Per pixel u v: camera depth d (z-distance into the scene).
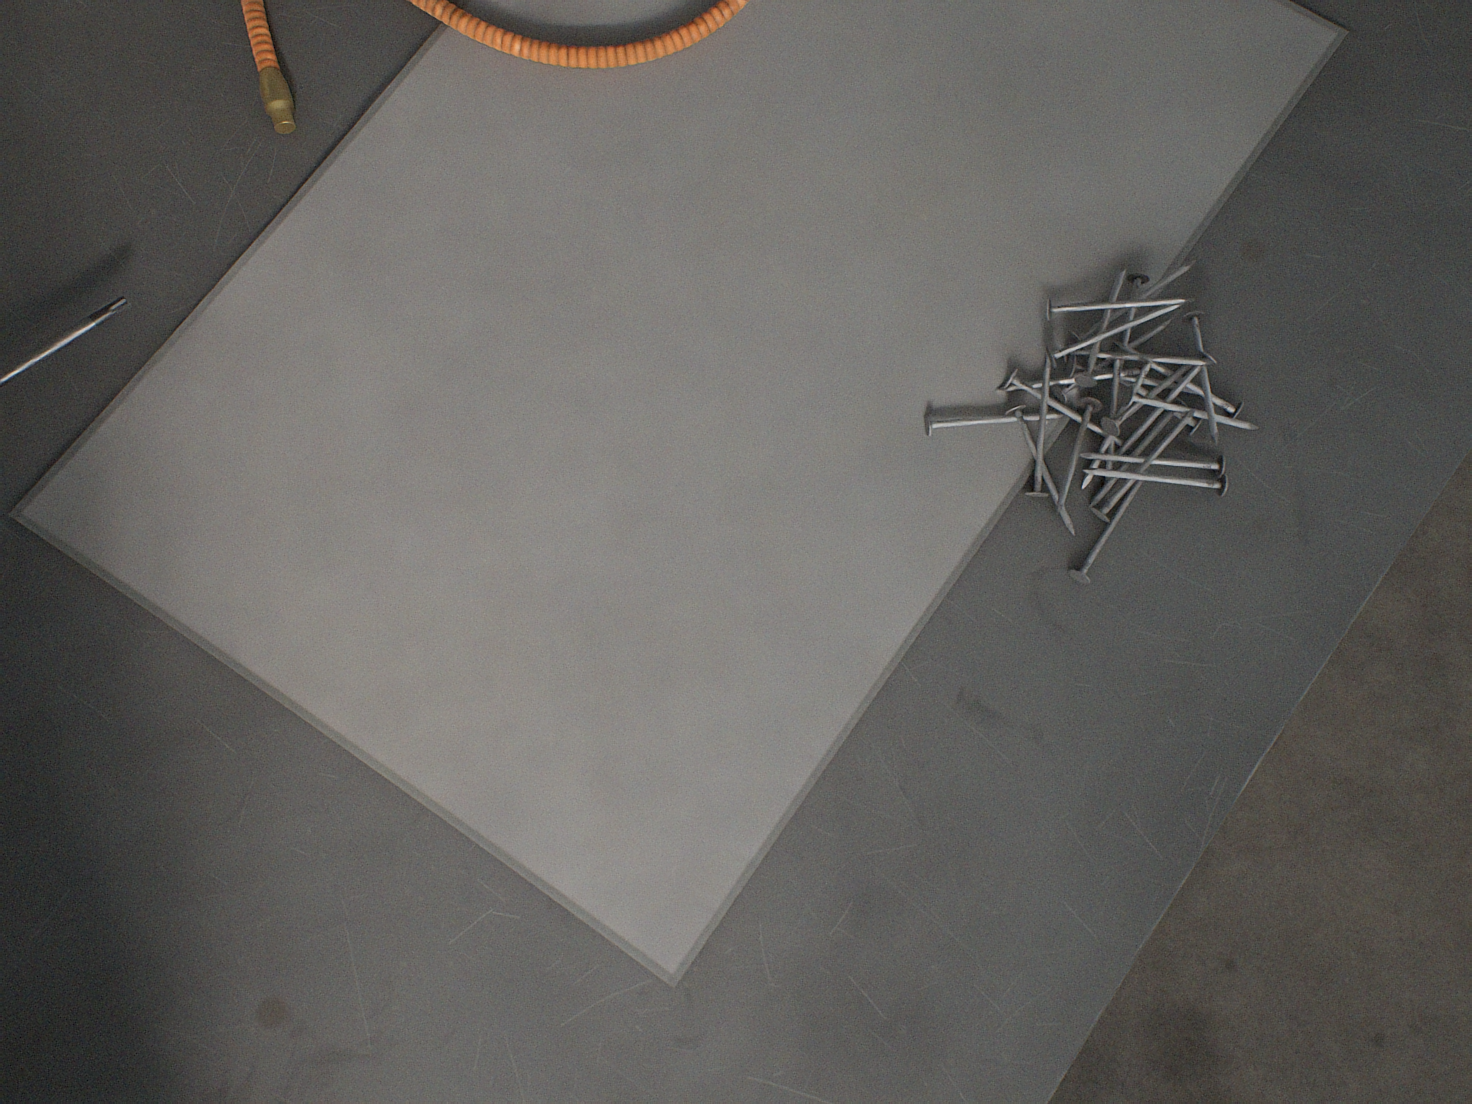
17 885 0.704
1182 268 0.756
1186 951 1.510
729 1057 0.679
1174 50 0.804
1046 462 0.749
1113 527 0.736
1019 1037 0.680
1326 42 0.803
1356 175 0.786
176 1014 0.688
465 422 0.757
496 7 0.817
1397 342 0.763
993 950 0.689
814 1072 0.677
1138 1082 1.480
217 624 0.732
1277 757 1.558
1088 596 0.731
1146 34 0.807
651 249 0.780
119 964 0.694
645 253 0.779
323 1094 0.678
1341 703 1.572
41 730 0.722
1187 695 0.718
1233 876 1.528
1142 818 0.704
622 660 0.724
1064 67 0.803
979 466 0.747
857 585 0.732
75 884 0.704
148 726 0.722
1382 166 0.787
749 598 0.731
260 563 0.739
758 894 0.697
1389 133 0.792
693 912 0.693
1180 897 1.523
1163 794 0.706
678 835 0.702
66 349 0.772
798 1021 0.683
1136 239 0.777
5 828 0.711
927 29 0.810
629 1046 0.681
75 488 0.750
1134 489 0.741
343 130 0.803
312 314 0.773
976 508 0.741
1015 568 0.735
